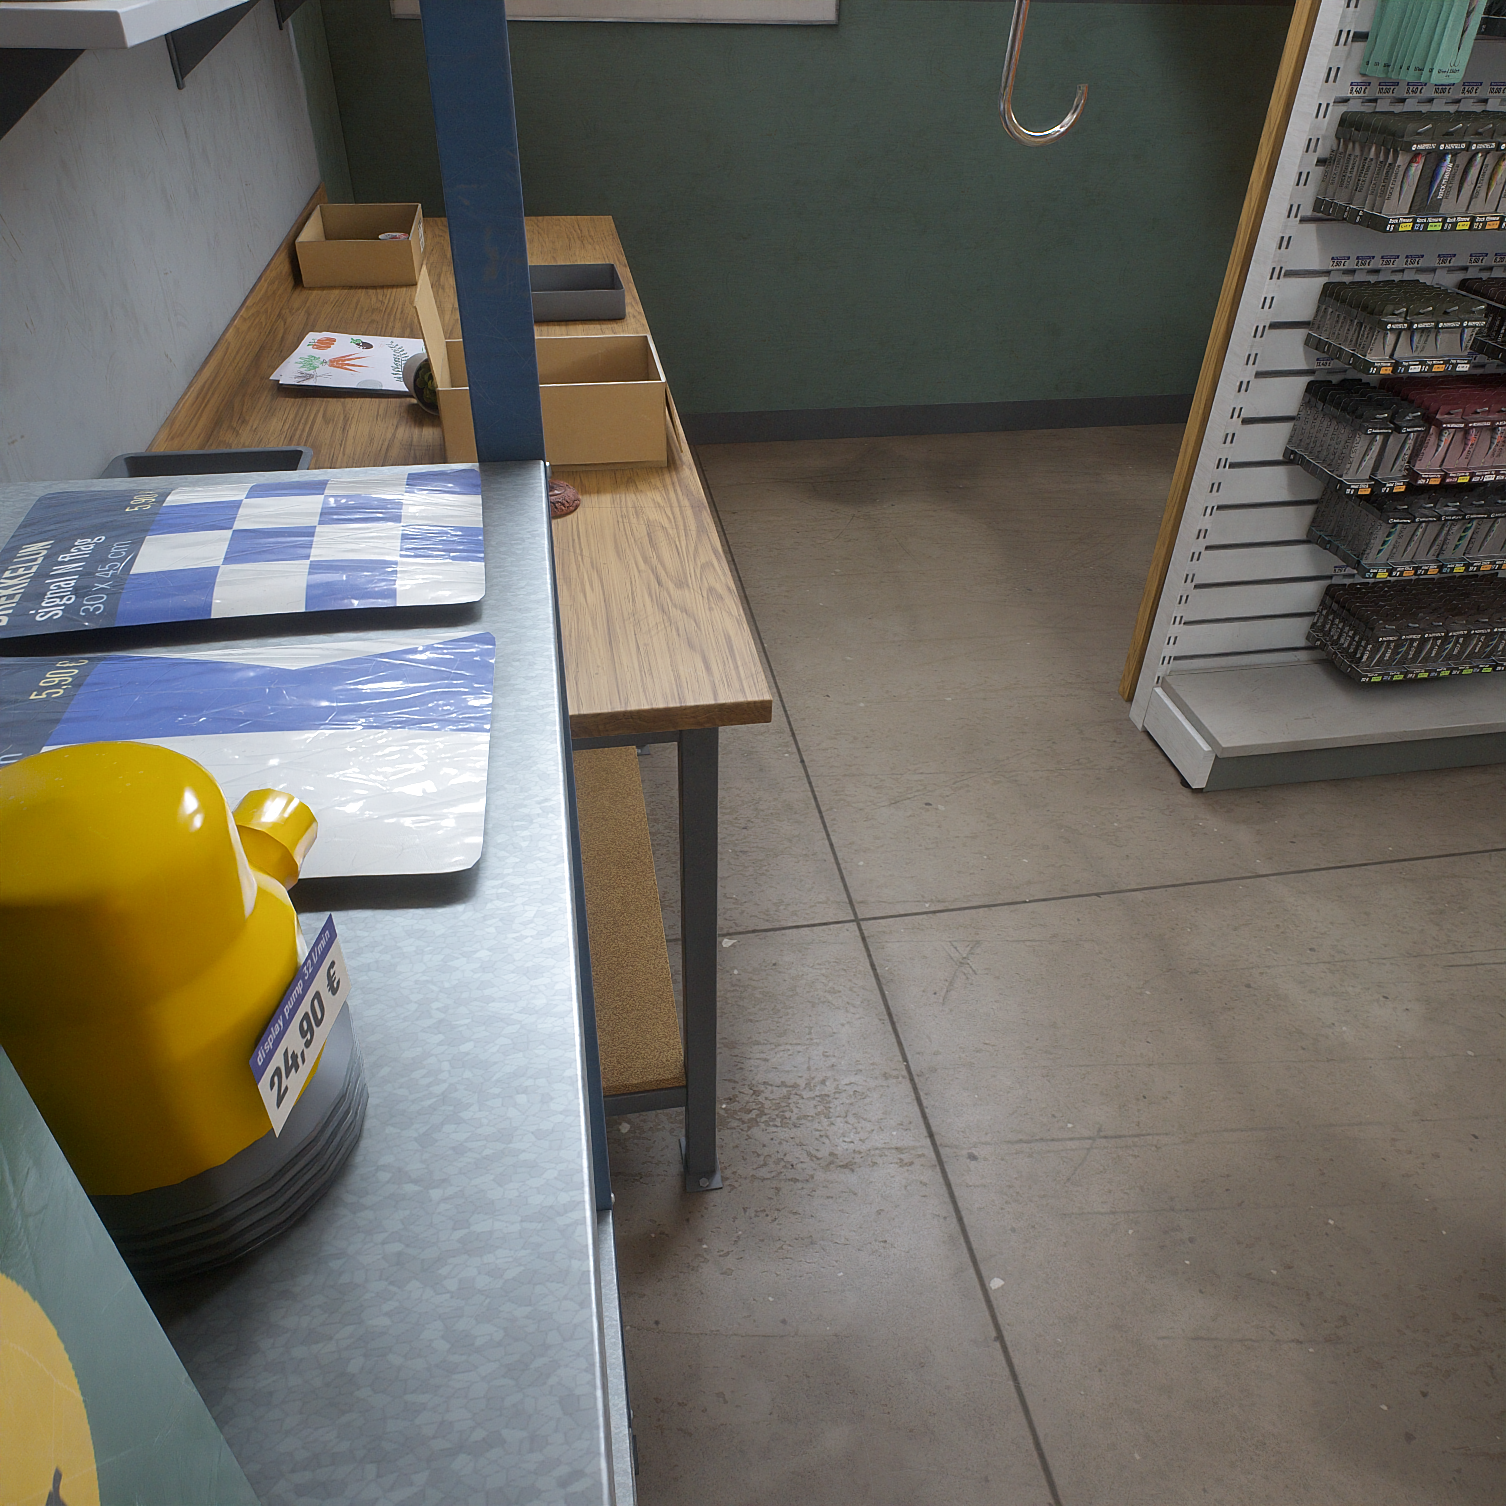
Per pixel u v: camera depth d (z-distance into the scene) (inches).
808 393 151.90
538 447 23.35
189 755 14.26
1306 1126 68.64
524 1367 8.92
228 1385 8.76
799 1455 53.39
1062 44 132.50
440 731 15.10
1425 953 80.44
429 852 13.25
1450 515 84.03
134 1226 8.78
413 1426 8.56
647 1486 52.20
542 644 17.59
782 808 91.68
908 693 105.63
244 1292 9.34
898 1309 59.05
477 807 13.96
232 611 17.57
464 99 19.54
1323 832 90.88
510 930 12.69
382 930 12.64
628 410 60.42
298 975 9.20
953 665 109.76
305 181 99.53
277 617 18.06
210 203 69.58
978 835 89.57
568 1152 10.45
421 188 129.76
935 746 99.01
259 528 19.39
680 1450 53.44
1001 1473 52.99
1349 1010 76.05
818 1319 58.54
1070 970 78.32
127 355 53.56
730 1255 61.19
